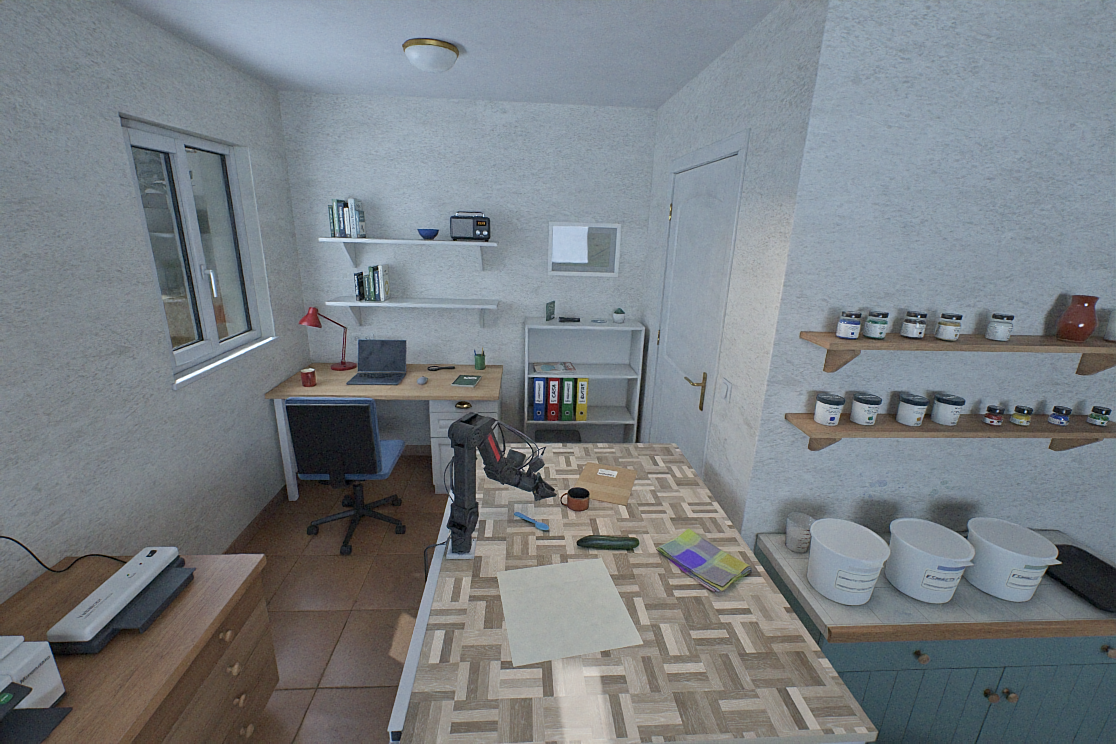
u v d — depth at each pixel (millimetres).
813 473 1842
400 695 1047
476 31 1973
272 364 2975
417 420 3700
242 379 2657
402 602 2324
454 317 3485
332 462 2463
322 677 1936
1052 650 1546
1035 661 1556
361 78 2691
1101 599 1602
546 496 1703
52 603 1427
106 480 1793
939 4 1404
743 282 1905
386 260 3342
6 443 1443
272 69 2576
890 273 1630
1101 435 1670
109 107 1788
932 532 1623
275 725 1746
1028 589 1559
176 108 2132
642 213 3352
